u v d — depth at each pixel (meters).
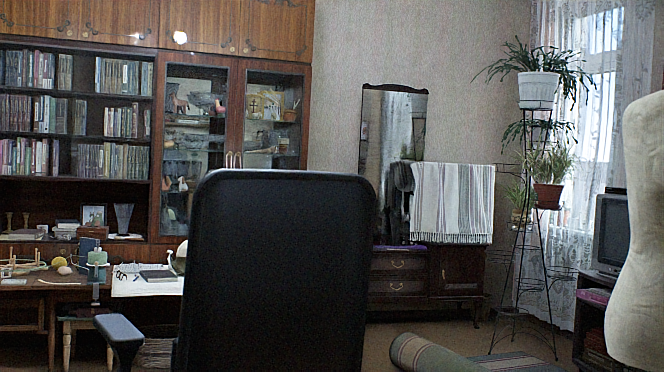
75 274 3.416
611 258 3.528
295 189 1.461
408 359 3.514
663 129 1.396
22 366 3.381
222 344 1.421
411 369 3.491
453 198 4.554
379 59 4.677
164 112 3.804
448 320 4.846
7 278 3.230
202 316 1.372
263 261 1.449
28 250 3.630
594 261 3.643
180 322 1.348
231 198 1.369
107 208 4.134
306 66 4.060
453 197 4.555
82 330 3.747
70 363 3.469
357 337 1.601
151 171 3.829
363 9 4.614
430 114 4.830
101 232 3.804
